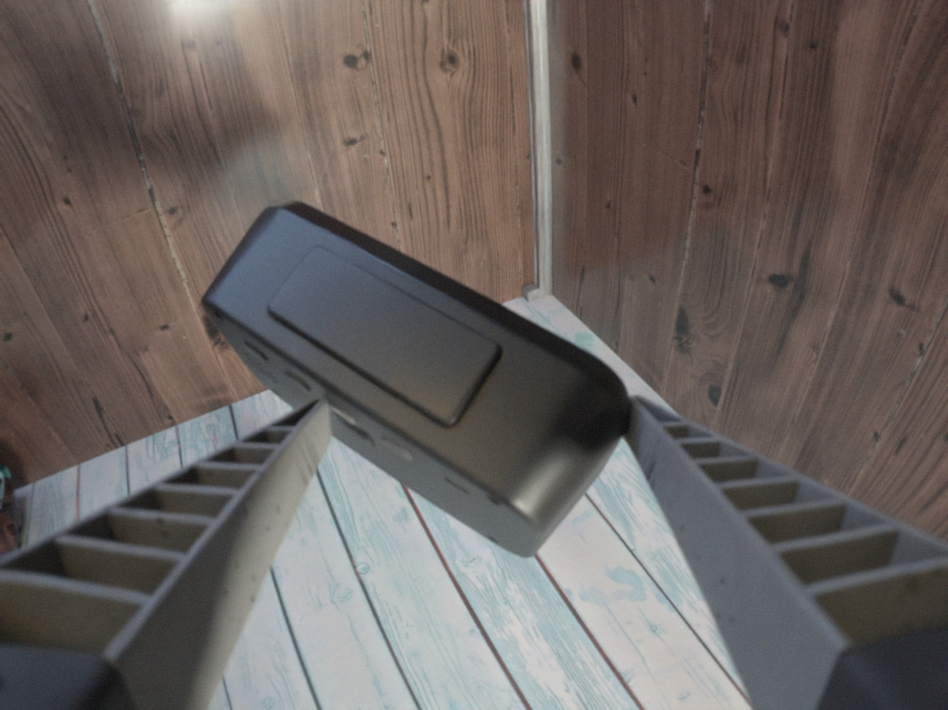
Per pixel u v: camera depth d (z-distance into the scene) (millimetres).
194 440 657
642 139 520
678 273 550
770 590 70
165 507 98
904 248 304
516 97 638
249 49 475
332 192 608
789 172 376
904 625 65
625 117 529
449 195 677
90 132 442
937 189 266
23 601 63
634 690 409
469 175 673
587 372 140
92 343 561
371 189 627
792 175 374
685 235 519
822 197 356
